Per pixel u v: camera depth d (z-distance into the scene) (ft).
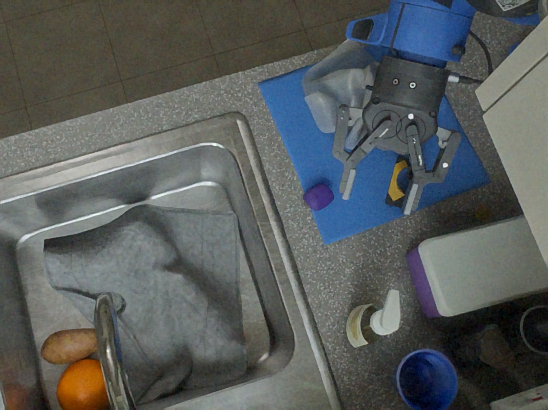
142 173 3.580
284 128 3.479
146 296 3.710
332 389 3.142
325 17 6.957
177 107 3.507
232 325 3.527
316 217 3.361
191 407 3.122
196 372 3.583
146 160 3.433
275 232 3.333
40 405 3.567
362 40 2.412
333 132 3.477
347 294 3.268
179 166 3.649
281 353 3.445
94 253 3.686
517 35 3.628
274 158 3.441
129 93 6.725
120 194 3.780
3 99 6.698
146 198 3.950
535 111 1.390
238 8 6.975
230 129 3.470
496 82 1.517
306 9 6.978
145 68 6.795
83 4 6.973
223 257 3.857
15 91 6.721
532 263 2.981
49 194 3.459
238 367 3.415
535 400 2.340
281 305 3.280
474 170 3.430
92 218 3.922
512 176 1.558
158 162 3.502
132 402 2.027
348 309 3.249
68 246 3.759
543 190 1.447
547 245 1.496
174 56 6.832
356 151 2.420
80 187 3.498
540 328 2.806
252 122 3.489
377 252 3.321
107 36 6.882
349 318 3.139
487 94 1.572
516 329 2.876
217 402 3.128
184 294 3.597
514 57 1.417
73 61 6.809
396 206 3.362
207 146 3.484
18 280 3.820
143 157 3.428
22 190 3.379
